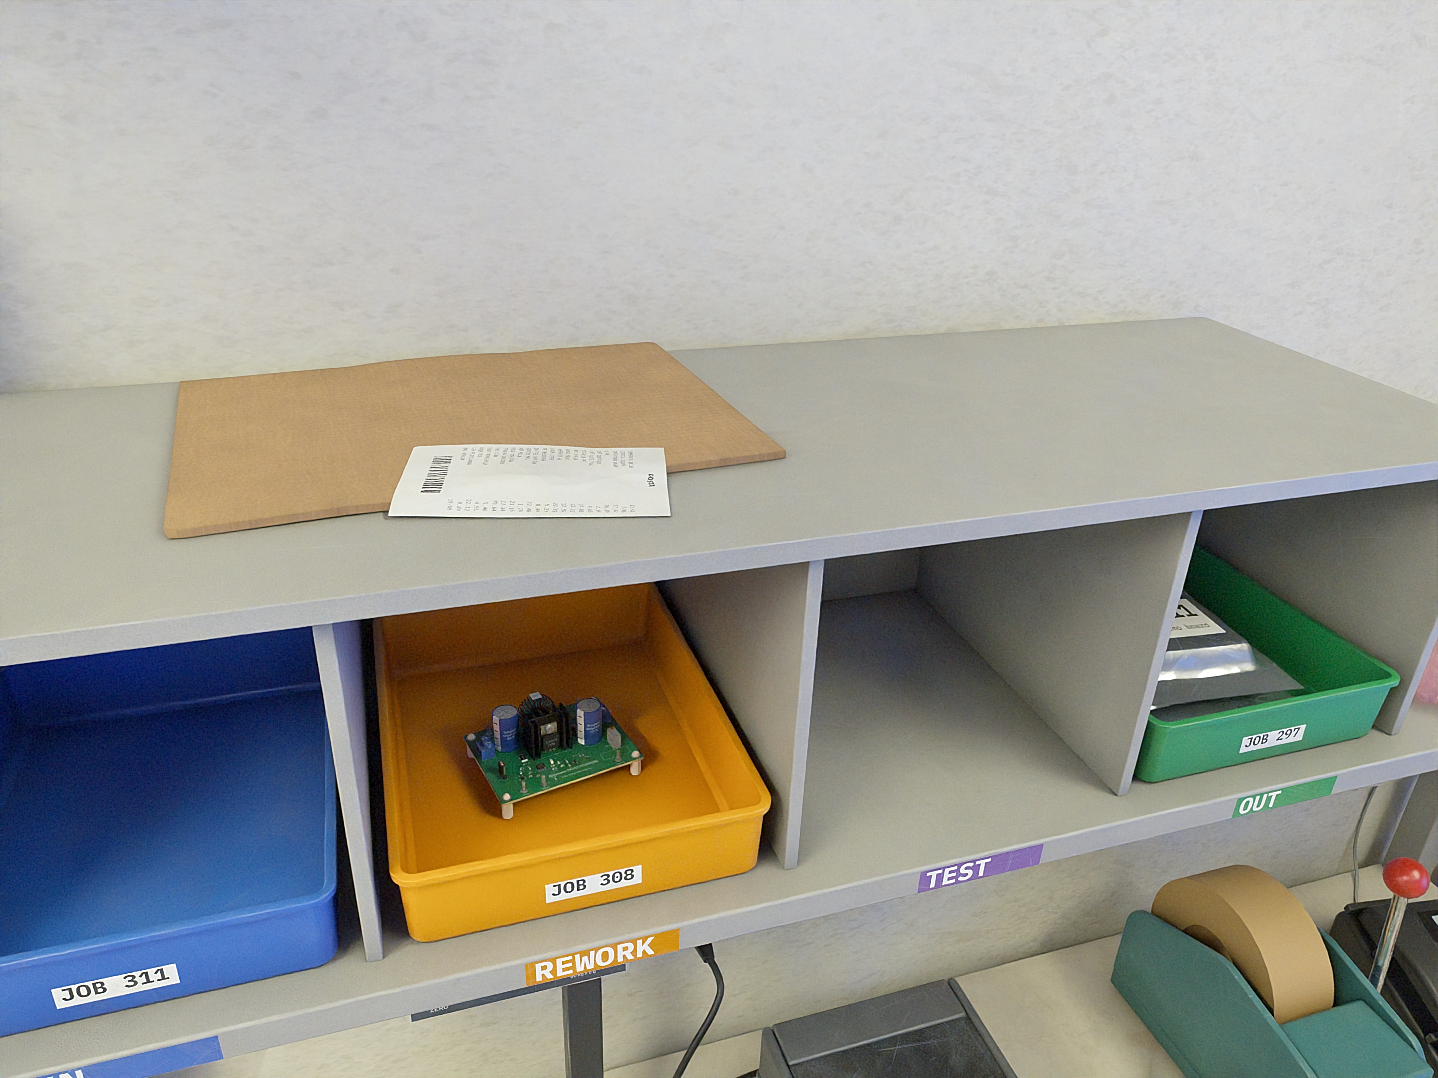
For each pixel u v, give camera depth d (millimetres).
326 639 435
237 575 430
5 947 515
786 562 479
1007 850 605
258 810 606
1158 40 762
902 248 770
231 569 434
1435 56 844
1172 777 660
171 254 623
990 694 740
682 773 648
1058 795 646
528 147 659
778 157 712
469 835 594
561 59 643
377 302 671
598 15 639
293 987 504
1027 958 1184
